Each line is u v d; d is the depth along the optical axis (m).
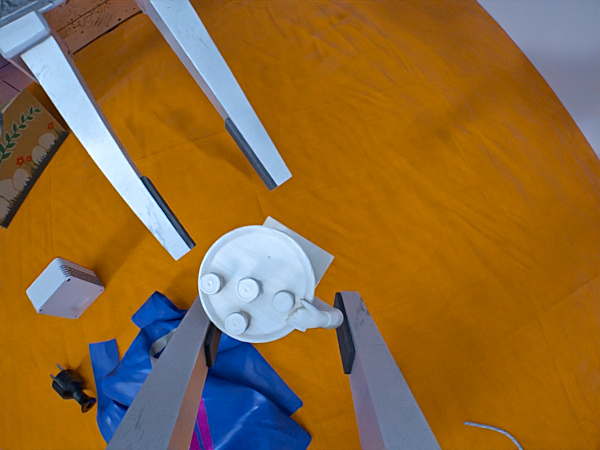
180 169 0.460
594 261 0.426
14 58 0.092
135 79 0.522
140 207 0.109
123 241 0.421
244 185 0.453
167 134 0.481
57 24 0.104
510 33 0.595
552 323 0.393
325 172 0.463
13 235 0.418
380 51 0.553
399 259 0.423
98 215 0.433
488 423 0.349
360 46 0.556
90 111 0.102
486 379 0.369
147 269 0.410
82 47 0.138
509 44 0.590
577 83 0.490
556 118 0.523
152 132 0.482
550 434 0.340
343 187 0.456
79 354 0.366
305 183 0.457
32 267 0.402
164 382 0.068
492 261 0.424
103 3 0.112
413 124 0.497
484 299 0.406
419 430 0.060
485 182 0.466
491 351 0.382
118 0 0.117
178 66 0.531
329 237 0.431
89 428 0.333
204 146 0.474
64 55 0.099
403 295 0.407
